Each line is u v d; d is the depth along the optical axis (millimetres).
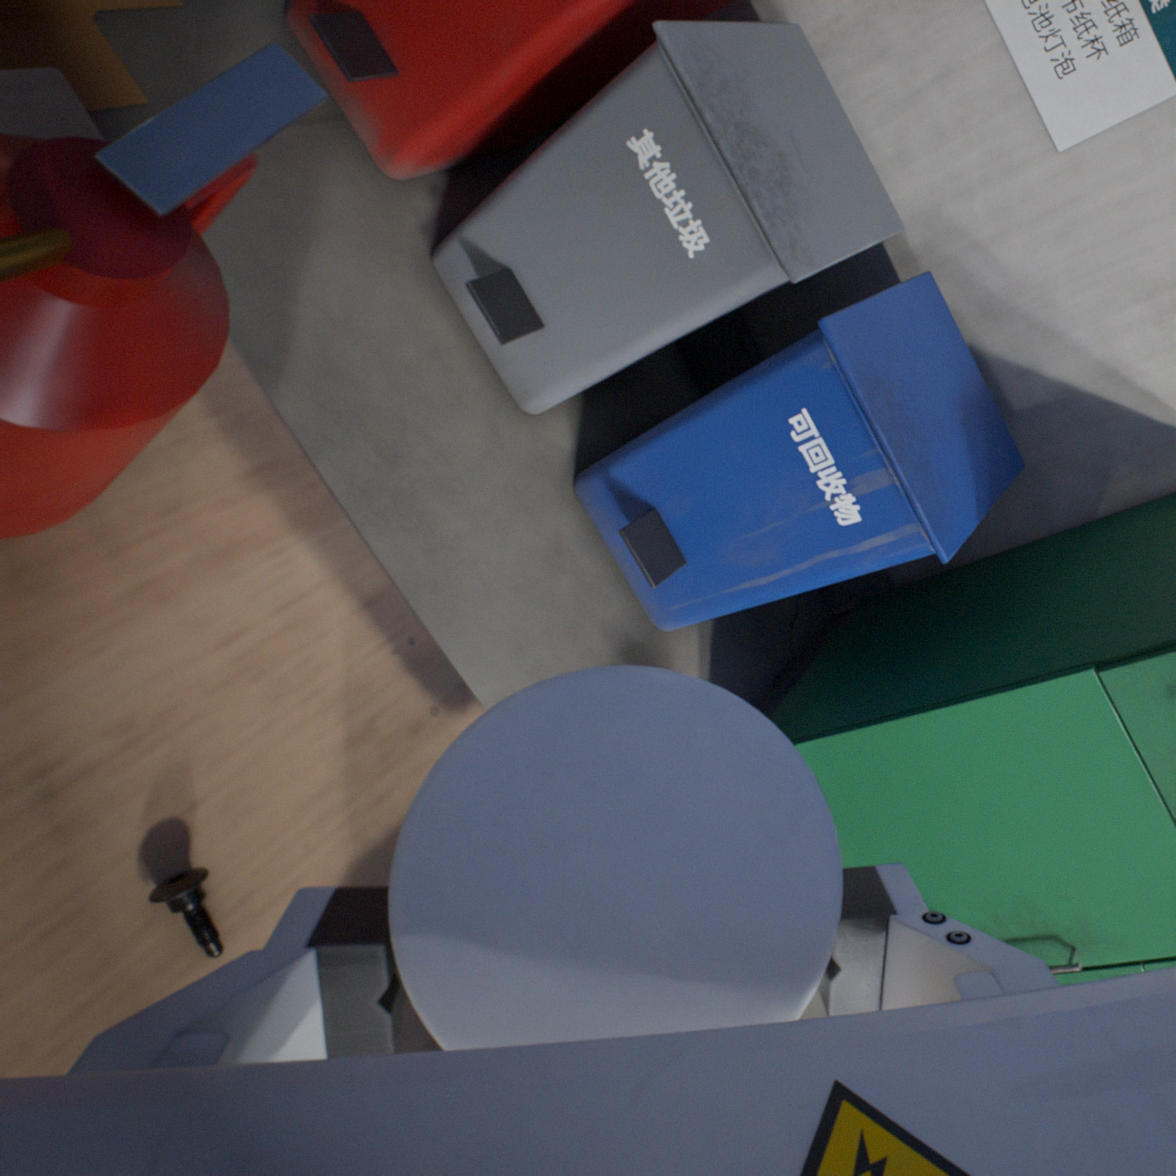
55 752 211
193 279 191
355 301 1204
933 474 1295
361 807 276
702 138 1103
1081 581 1474
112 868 214
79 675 220
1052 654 1299
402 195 1314
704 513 1378
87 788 214
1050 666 1270
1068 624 1360
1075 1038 98
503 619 1277
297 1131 70
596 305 1266
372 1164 68
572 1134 75
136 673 232
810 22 1437
